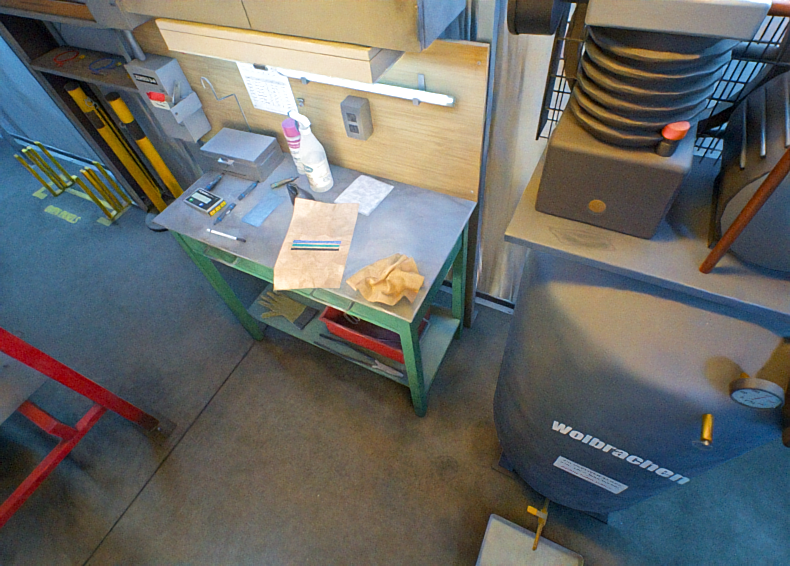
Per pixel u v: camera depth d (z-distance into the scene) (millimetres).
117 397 1712
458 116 1169
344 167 1561
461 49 1022
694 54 498
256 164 1490
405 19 804
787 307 598
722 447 729
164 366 2143
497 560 1522
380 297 1144
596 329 719
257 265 1404
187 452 1865
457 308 1853
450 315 1942
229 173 1590
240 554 1608
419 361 1447
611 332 705
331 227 1371
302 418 1911
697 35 473
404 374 1784
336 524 1640
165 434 1915
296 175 1559
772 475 1608
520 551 1532
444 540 1576
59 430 1541
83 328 2339
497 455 1730
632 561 1487
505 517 1603
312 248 1322
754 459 1647
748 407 602
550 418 973
